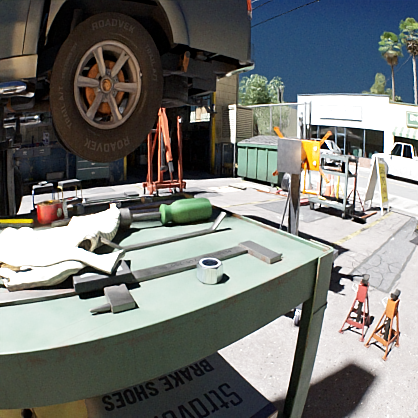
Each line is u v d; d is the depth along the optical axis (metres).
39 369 0.137
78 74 1.277
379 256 2.495
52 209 0.417
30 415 0.267
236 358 1.289
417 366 0.959
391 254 2.523
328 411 0.902
